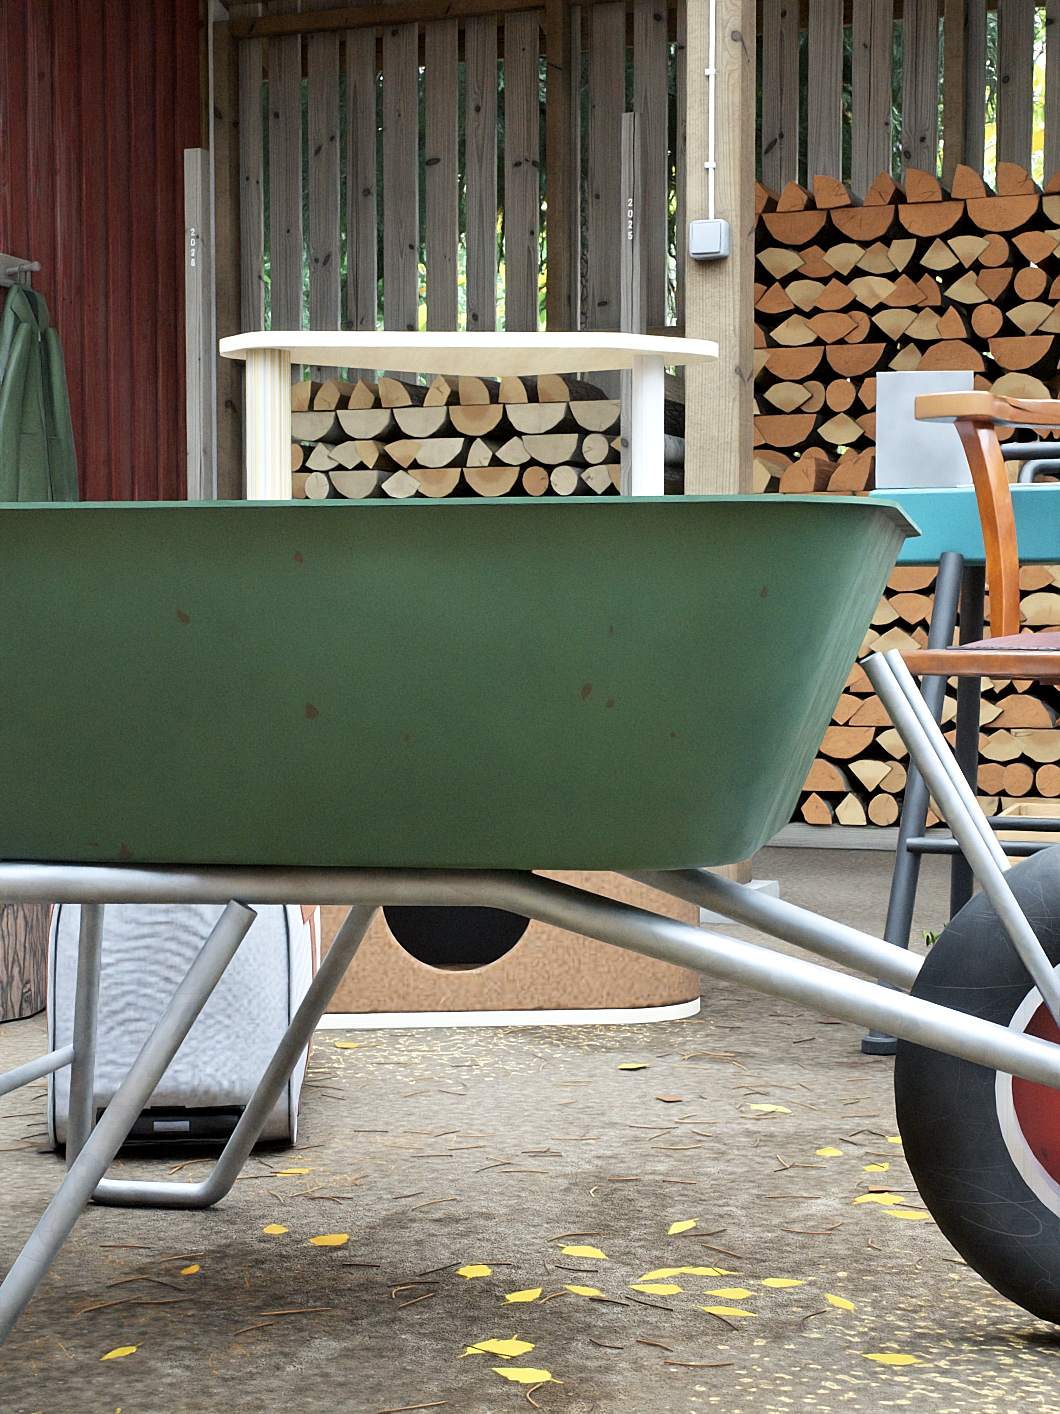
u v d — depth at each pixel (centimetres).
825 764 552.9
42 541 152.0
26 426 585.5
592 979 307.2
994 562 268.1
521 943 306.0
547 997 306.6
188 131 679.9
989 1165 168.2
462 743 152.3
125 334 649.2
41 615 154.2
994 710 538.3
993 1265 168.7
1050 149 607.3
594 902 159.9
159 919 227.9
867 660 159.4
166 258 669.2
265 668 152.7
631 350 307.7
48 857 161.7
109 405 641.0
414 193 672.0
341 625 150.5
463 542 146.7
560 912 159.6
